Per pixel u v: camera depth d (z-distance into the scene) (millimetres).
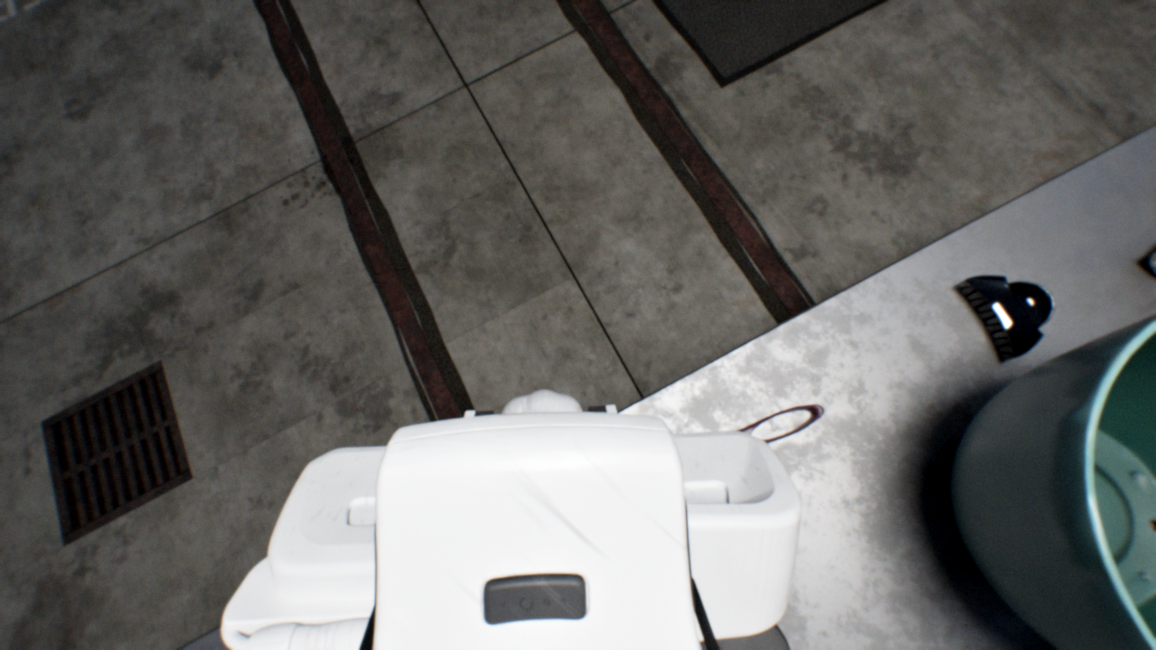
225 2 2010
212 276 1691
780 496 186
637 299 1512
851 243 1487
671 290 1508
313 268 1657
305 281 1648
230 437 1537
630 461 107
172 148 1849
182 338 1642
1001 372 549
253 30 1957
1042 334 527
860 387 560
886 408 552
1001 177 1491
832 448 547
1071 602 332
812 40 1678
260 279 1668
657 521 107
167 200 1791
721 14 1744
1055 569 337
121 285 1720
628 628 107
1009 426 395
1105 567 294
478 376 1503
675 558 107
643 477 106
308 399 1541
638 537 106
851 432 550
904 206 1499
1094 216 582
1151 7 1579
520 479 104
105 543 1493
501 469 105
